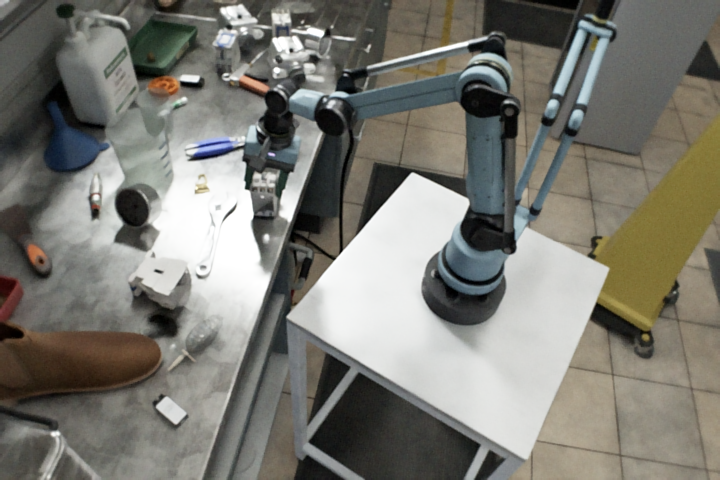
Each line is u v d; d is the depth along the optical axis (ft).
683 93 10.187
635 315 6.193
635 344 6.522
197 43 4.814
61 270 3.185
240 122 4.145
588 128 8.607
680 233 5.379
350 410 5.767
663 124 9.469
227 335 2.997
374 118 8.918
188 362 2.878
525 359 3.222
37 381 2.541
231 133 4.058
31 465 1.583
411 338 3.264
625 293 6.170
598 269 3.697
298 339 3.423
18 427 1.655
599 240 7.129
